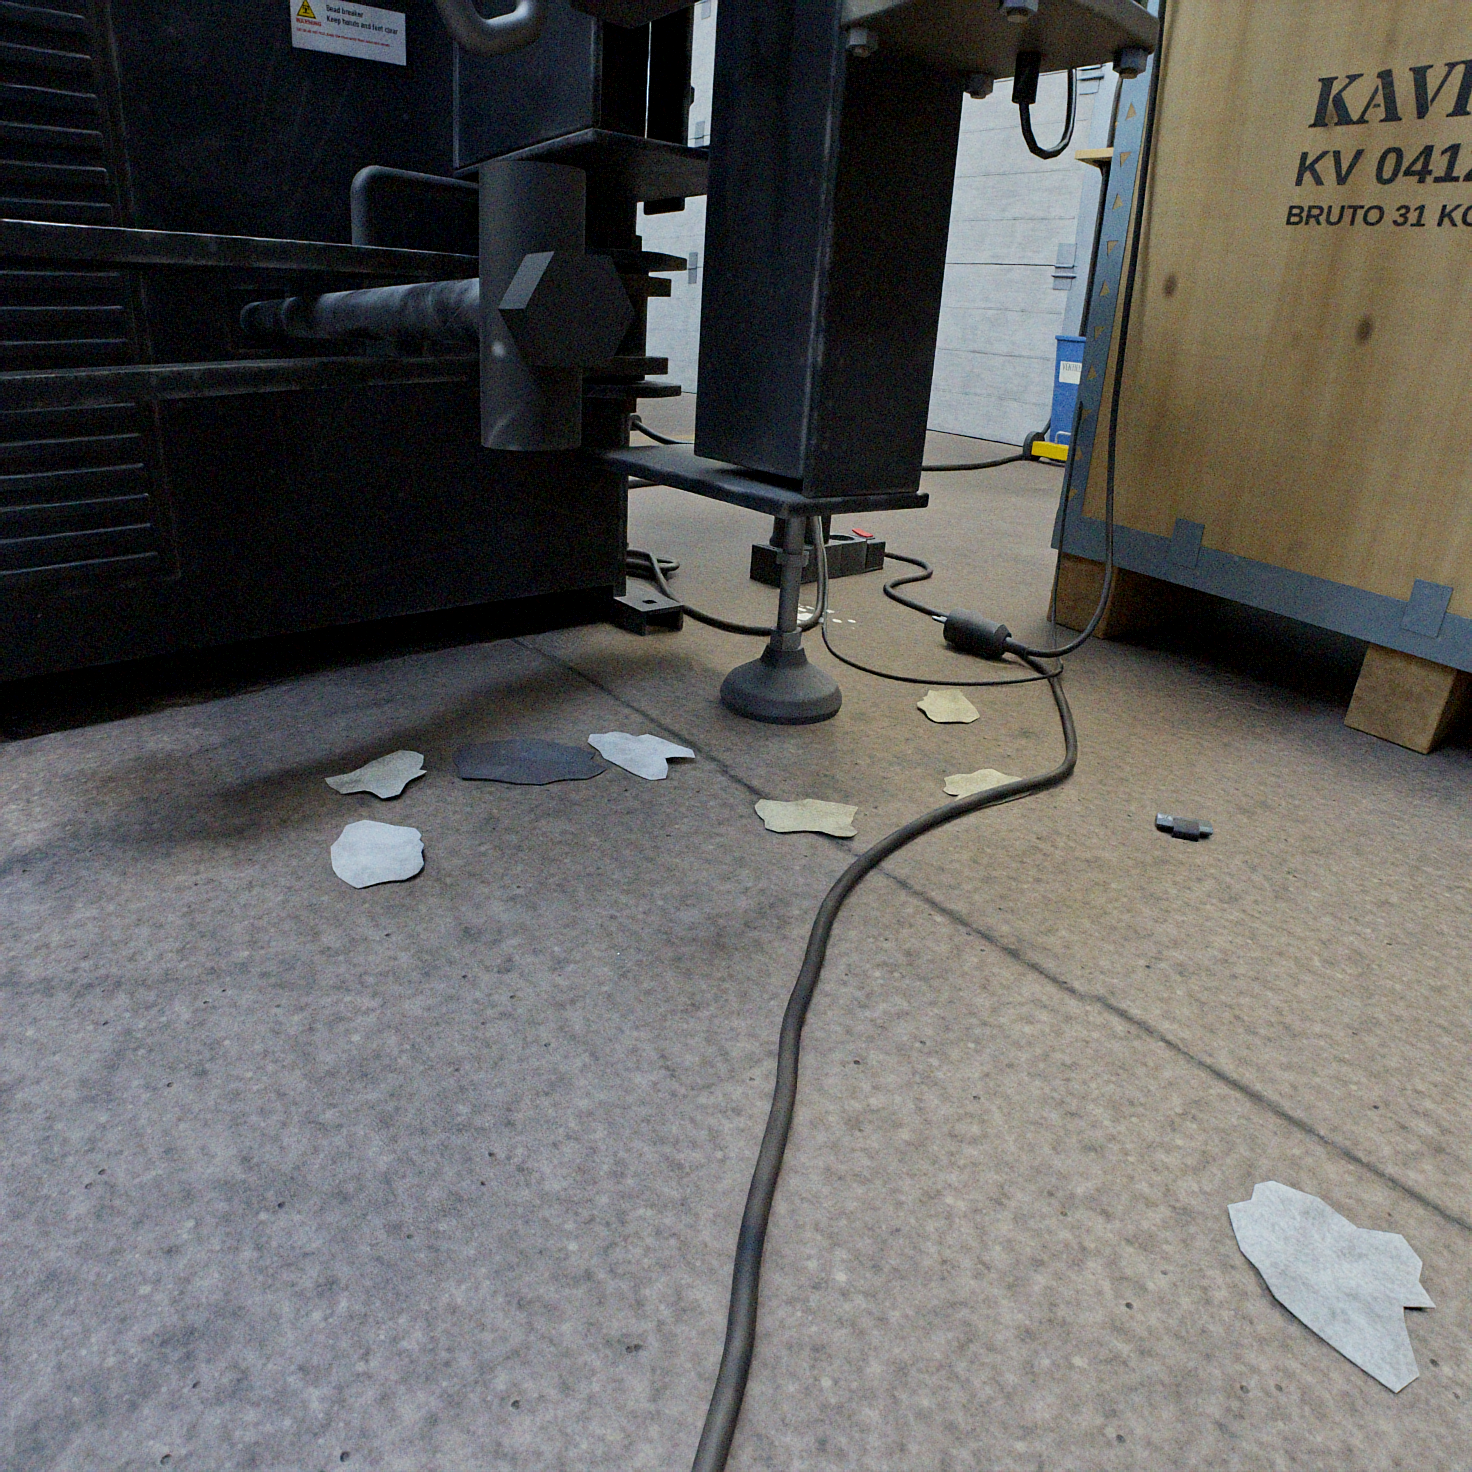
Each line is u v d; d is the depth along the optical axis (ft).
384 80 2.048
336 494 2.379
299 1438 0.758
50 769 1.902
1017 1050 1.322
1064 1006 1.419
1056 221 9.215
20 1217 0.925
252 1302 0.875
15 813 1.720
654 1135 1.144
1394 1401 0.831
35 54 1.568
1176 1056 1.316
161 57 1.759
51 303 1.754
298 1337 0.847
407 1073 1.205
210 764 1.982
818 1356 0.880
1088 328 3.036
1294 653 3.363
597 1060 1.260
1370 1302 0.926
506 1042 1.278
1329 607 2.611
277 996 1.317
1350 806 2.144
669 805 1.955
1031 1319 0.923
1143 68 1.431
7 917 1.414
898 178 1.709
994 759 2.272
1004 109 9.328
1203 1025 1.383
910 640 3.125
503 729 2.256
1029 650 2.916
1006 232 9.724
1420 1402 0.830
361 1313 0.881
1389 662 2.520
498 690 2.486
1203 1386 0.850
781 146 1.705
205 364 1.508
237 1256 0.921
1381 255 2.274
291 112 1.955
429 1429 0.780
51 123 1.637
